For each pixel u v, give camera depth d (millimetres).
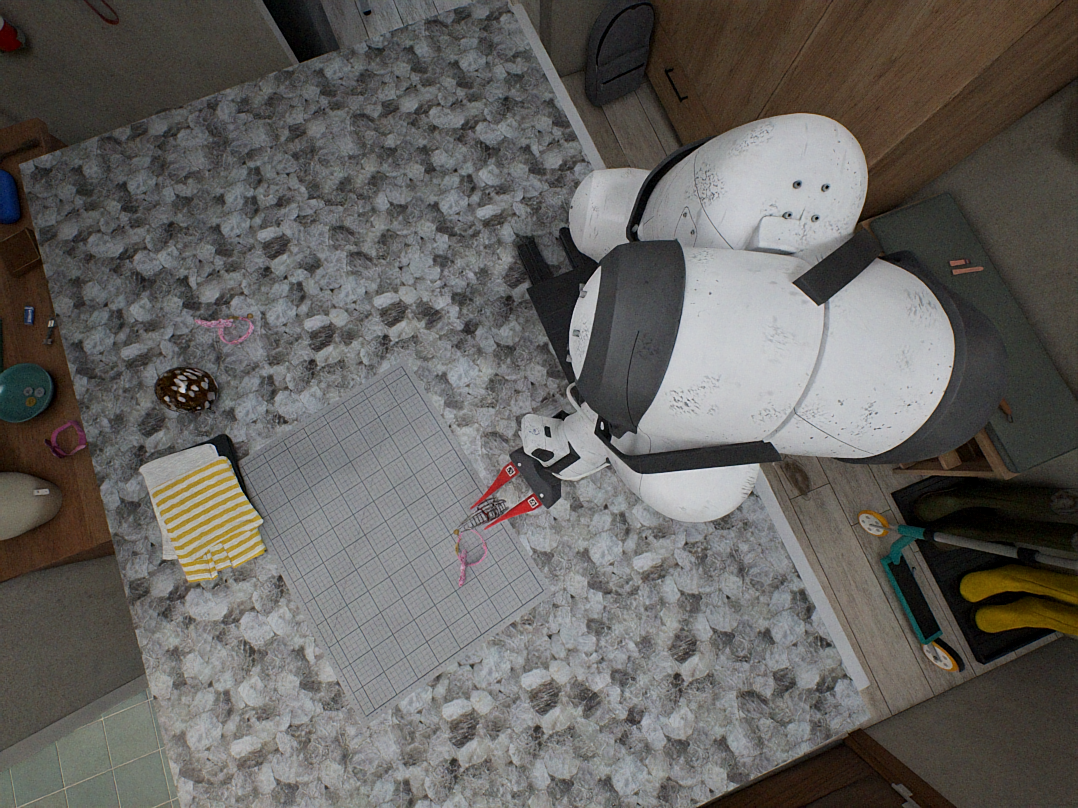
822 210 200
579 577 773
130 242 884
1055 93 1110
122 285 868
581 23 1793
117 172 911
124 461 808
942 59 888
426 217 893
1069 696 1374
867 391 170
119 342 848
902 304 173
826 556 1651
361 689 739
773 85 1307
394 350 845
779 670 747
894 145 1041
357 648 750
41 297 983
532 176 909
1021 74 925
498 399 828
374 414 820
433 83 948
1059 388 1297
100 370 838
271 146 921
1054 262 1240
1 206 982
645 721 734
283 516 788
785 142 196
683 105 1757
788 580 772
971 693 1520
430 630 755
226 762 723
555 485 597
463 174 910
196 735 730
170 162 915
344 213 895
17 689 877
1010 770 1235
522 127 929
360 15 2075
